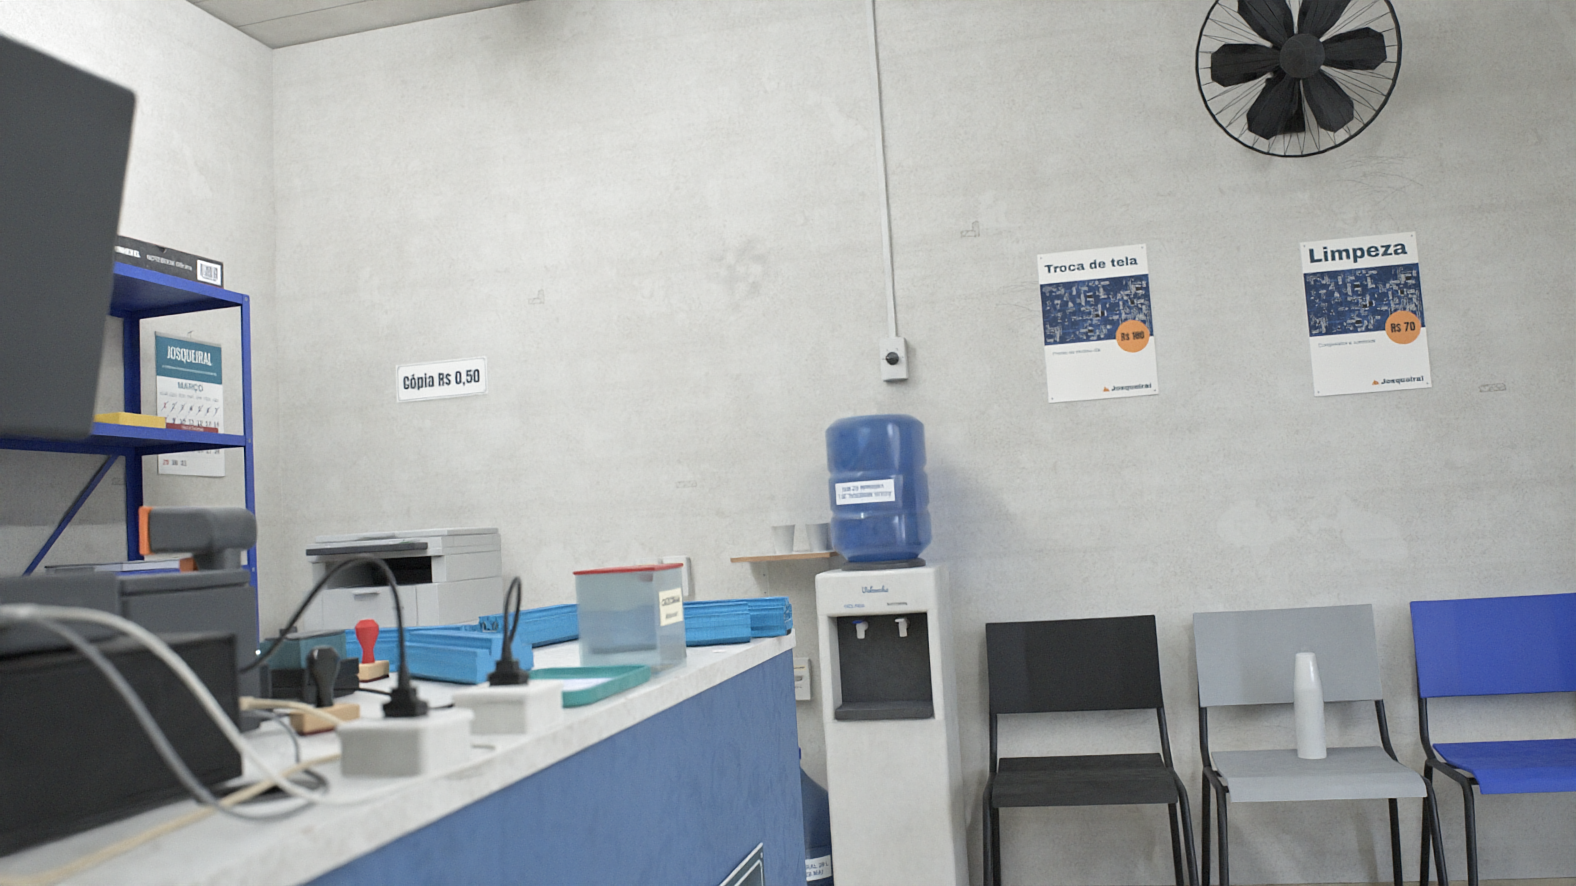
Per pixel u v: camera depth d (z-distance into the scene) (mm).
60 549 3001
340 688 1205
